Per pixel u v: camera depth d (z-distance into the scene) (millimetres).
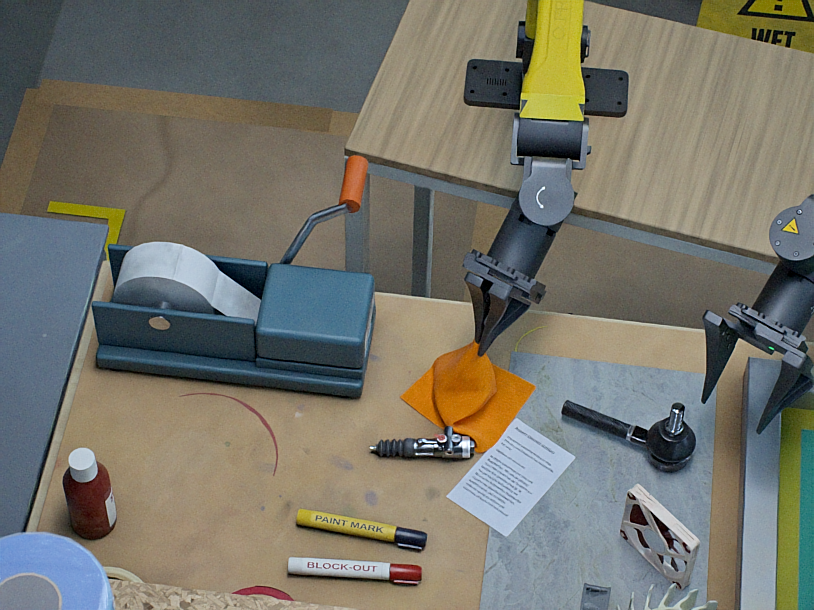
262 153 3693
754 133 2500
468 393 2262
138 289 2242
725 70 2561
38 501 2221
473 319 2370
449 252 3567
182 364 2289
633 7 3926
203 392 2303
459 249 3571
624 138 2492
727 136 2497
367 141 2482
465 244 3578
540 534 2201
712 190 2446
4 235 2603
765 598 2119
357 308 2252
